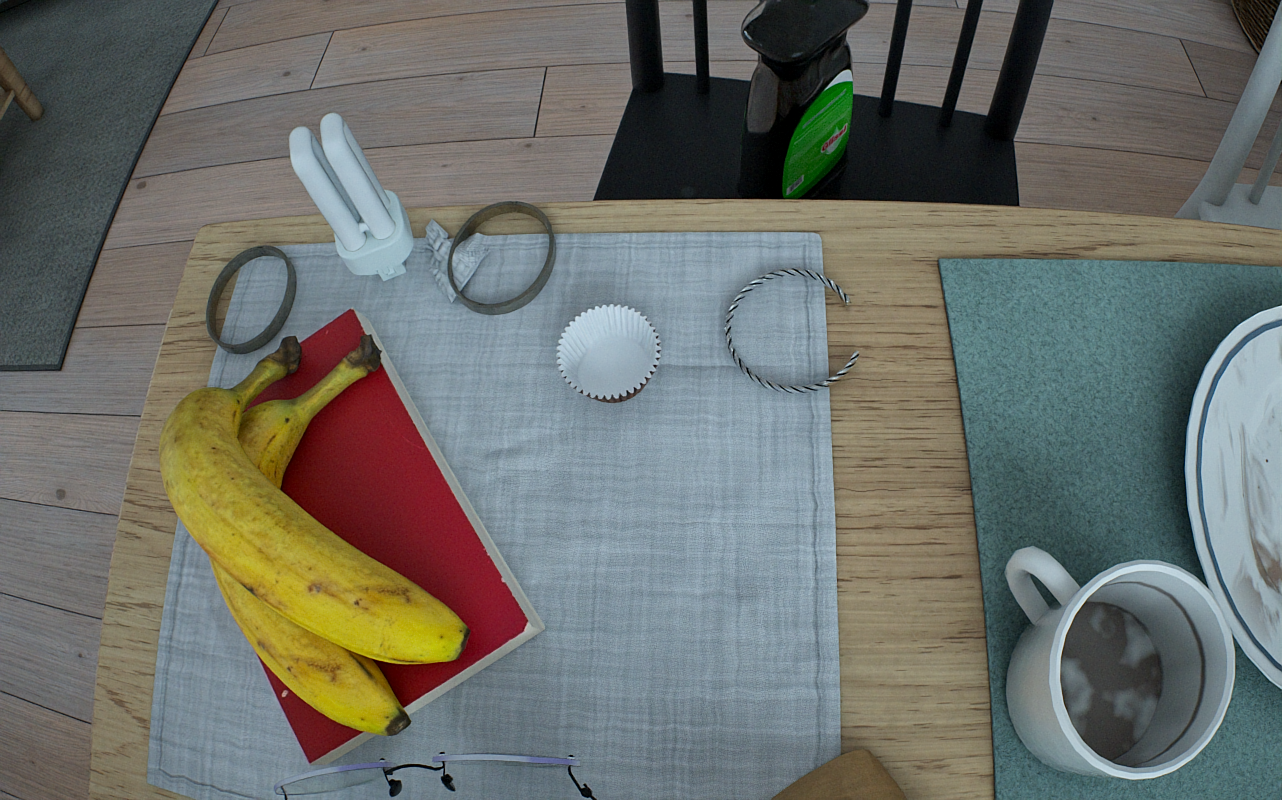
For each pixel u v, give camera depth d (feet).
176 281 4.436
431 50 5.048
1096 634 1.016
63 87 5.473
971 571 1.097
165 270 4.481
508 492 1.180
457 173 4.577
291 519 0.930
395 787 0.928
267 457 1.088
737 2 5.040
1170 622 0.942
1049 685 0.835
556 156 4.575
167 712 1.058
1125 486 1.118
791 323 1.267
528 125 4.691
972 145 2.600
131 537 1.186
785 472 1.170
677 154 2.642
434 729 1.046
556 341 1.278
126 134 5.046
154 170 4.864
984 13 4.923
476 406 1.241
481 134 4.689
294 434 1.135
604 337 1.267
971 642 1.056
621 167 2.634
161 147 4.953
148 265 4.513
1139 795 0.931
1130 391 1.178
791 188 2.346
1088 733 0.961
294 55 5.184
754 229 1.347
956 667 1.044
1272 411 1.129
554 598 1.115
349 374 1.177
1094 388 1.185
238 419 1.050
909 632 1.069
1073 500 1.116
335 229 1.176
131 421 4.062
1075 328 1.228
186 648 1.101
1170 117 4.510
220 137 4.913
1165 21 4.903
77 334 4.352
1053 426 1.165
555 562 1.136
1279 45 1.866
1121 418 1.162
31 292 4.524
